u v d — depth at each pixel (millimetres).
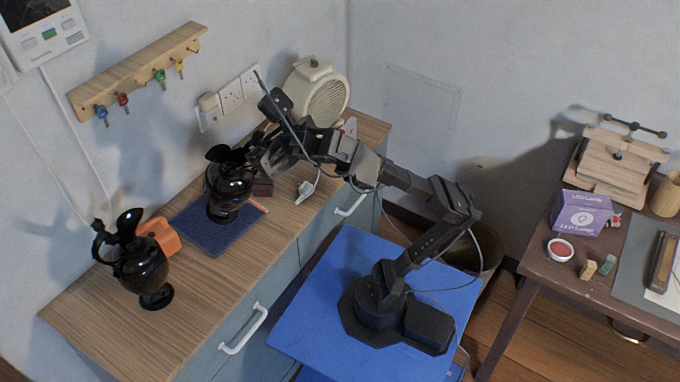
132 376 1012
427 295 1253
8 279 1010
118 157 1129
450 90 1726
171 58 1124
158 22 1074
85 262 1171
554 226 1321
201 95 1283
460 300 1308
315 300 1302
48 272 1090
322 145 836
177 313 1110
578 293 1207
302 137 839
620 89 1409
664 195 1337
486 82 1631
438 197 945
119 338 1067
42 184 990
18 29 810
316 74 1373
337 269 1369
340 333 1240
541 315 2005
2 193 926
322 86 1469
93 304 1122
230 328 1180
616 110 1454
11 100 871
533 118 1620
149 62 1029
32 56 848
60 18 863
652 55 1308
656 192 1370
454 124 1812
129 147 1145
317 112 1545
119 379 1009
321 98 1477
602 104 1465
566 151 1631
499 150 1777
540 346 1914
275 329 1244
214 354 1163
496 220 2008
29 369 1155
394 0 1624
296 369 1759
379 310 1194
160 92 1159
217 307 1121
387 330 1237
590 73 1427
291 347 1213
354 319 1256
